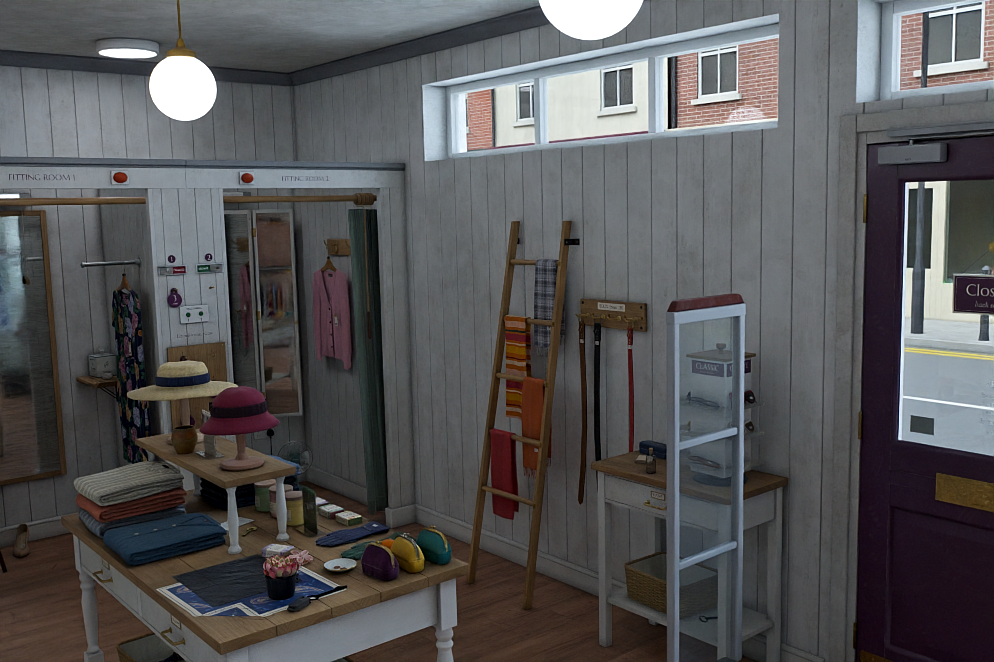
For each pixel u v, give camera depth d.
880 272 3.333
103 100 5.636
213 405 3.075
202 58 5.672
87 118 5.586
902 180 3.246
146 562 2.968
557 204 4.554
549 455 4.543
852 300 3.407
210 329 4.832
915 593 3.350
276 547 3.011
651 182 4.097
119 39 4.966
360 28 4.879
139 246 5.217
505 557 5.101
